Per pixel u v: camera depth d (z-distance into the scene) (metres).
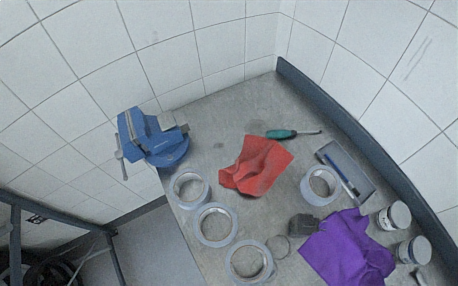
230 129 0.620
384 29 0.321
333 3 0.402
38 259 0.861
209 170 0.544
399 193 0.450
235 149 0.578
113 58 0.457
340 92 0.556
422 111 0.325
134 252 1.188
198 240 0.441
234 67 0.734
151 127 0.485
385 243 0.393
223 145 0.588
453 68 0.218
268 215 0.468
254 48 0.702
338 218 0.434
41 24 0.273
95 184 0.809
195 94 0.745
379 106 0.441
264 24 0.627
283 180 0.518
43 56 0.326
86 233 1.116
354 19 0.378
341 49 0.469
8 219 0.581
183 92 0.704
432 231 0.355
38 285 0.621
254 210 0.477
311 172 0.478
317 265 0.388
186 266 1.144
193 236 0.447
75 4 0.291
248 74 0.806
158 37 0.485
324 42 0.511
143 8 0.395
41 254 0.981
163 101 0.686
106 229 1.157
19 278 0.368
